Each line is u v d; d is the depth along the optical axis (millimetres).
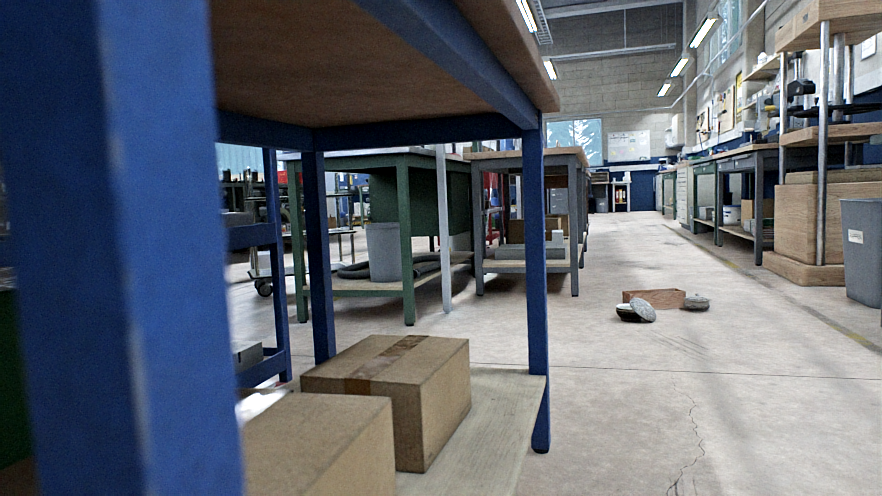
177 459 172
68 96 154
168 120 171
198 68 184
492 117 1308
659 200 12813
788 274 3523
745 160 4408
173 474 170
